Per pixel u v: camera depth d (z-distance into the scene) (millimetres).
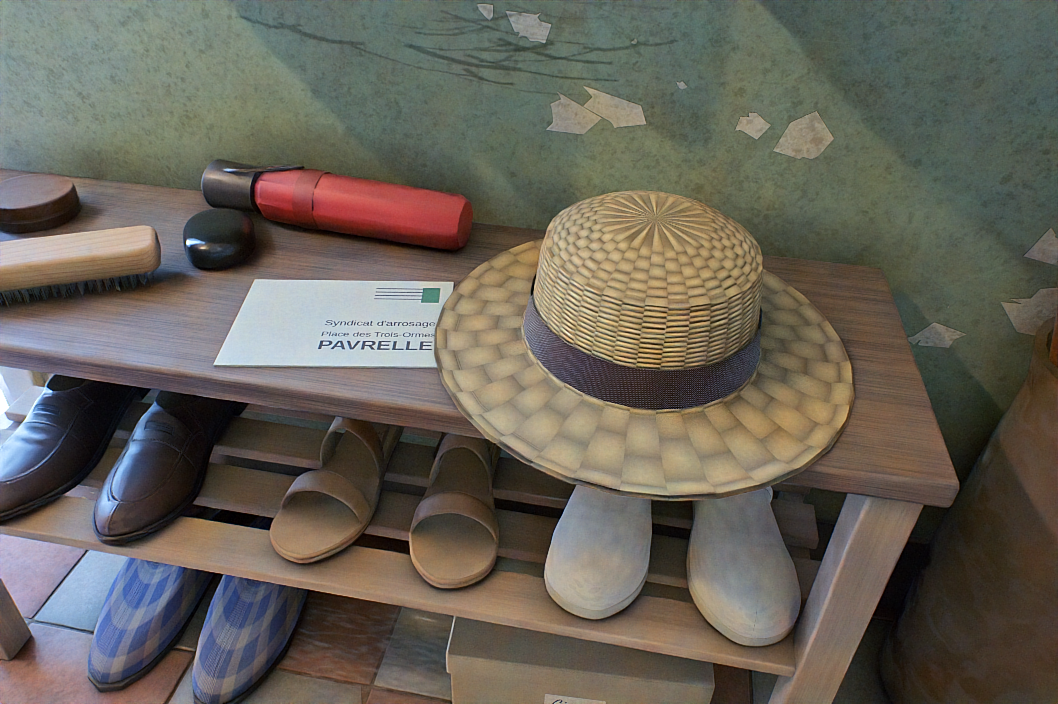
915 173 654
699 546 674
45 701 822
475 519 688
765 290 651
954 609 716
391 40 671
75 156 797
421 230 664
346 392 531
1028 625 662
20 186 713
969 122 624
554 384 534
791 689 634
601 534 664
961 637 716
